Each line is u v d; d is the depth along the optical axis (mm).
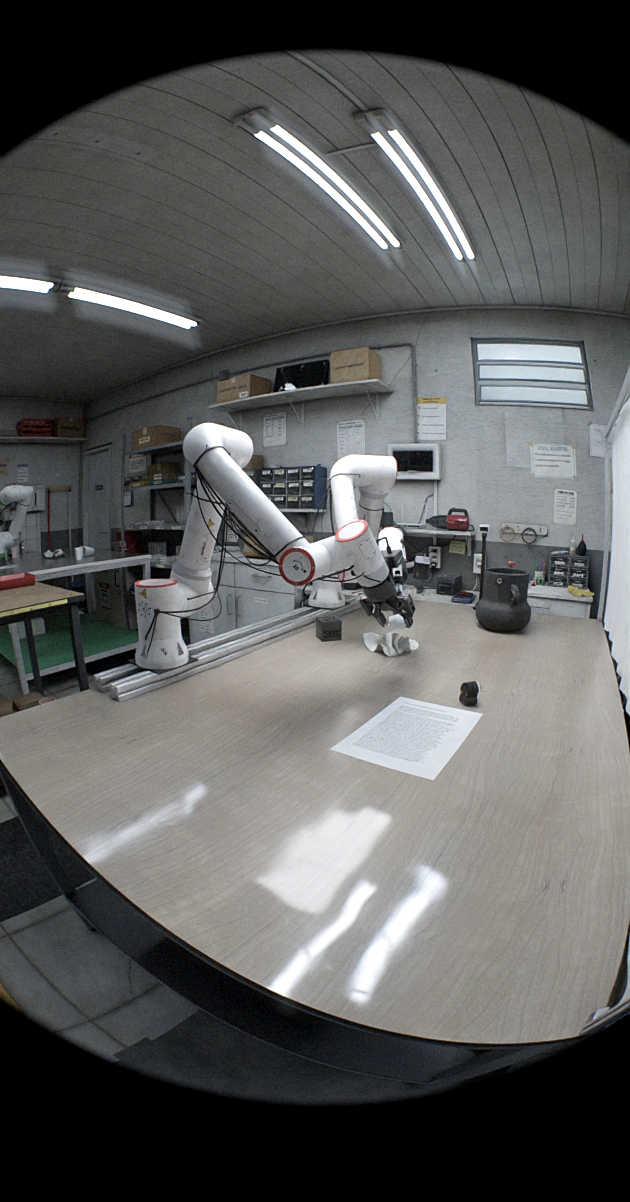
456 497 2685
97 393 4283
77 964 615
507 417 2436
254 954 309
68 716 825
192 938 320
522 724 845
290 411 3172
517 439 2431
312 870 465
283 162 993
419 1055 323
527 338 2278
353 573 1043
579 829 473
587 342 2052
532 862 431
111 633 3402
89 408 4511
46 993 395
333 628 1480
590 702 904
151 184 996
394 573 1187
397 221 1465
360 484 1576
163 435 3505
